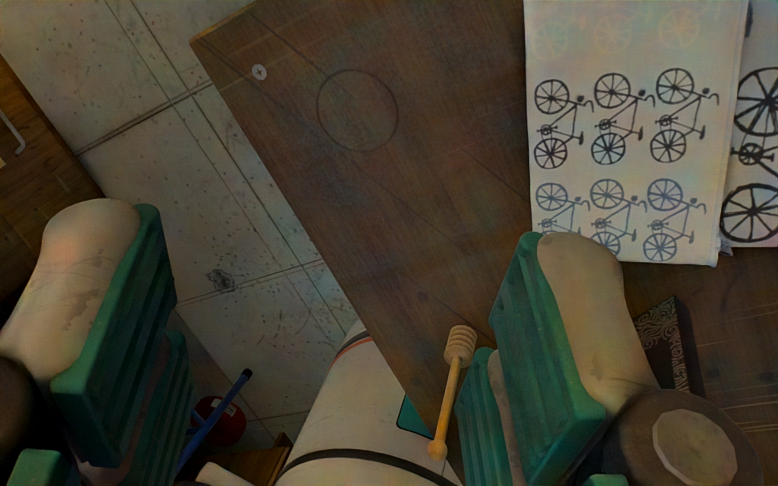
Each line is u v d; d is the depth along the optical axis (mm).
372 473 642
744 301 373
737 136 317
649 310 395
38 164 1449
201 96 1401
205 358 1932
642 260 357
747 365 398
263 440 2089
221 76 392
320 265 1581
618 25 296
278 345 1800
